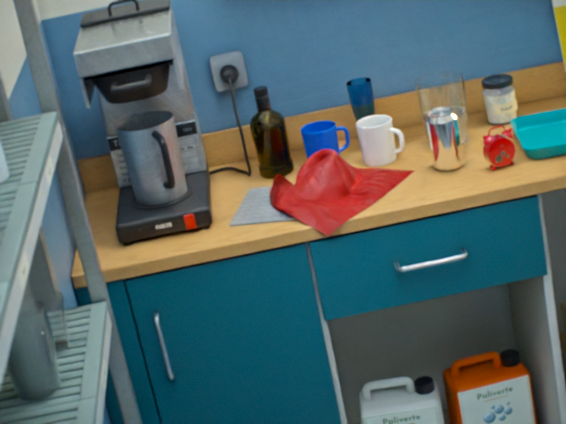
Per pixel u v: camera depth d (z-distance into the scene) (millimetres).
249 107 3184
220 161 3211
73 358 2312
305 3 3109
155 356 2841
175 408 2887
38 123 2334
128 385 2578
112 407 2875
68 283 2725
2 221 1910
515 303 3314
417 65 3180
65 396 2197
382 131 2978
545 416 3201
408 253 2805
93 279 2498
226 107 3179
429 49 3169
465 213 2784
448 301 3383
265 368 2871
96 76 2839
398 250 2801
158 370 2853
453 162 2888
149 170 2857
